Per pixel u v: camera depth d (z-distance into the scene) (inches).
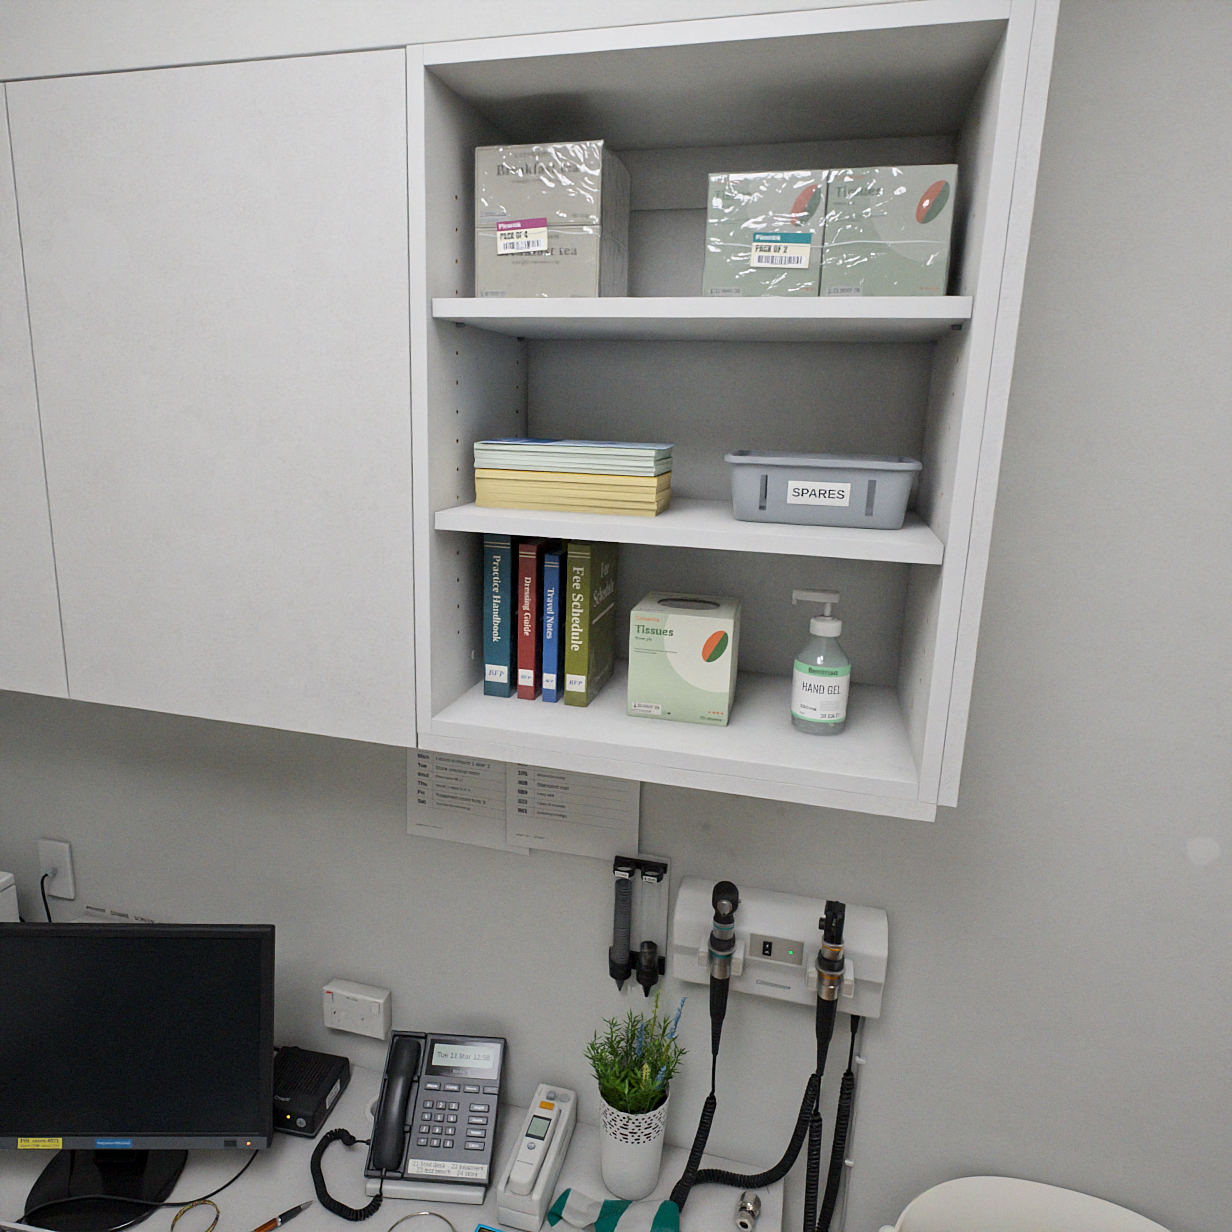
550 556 38.74
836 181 32.20
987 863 45.39
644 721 38.16
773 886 48.87
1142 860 43.30
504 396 42.92
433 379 35.15
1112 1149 46.65
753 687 43.26
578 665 39.31
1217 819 42.00
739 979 47.97
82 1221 47.41
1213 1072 44.43
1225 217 37.20
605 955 52.70
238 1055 48.82
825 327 34.25
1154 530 40.27
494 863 53.52
